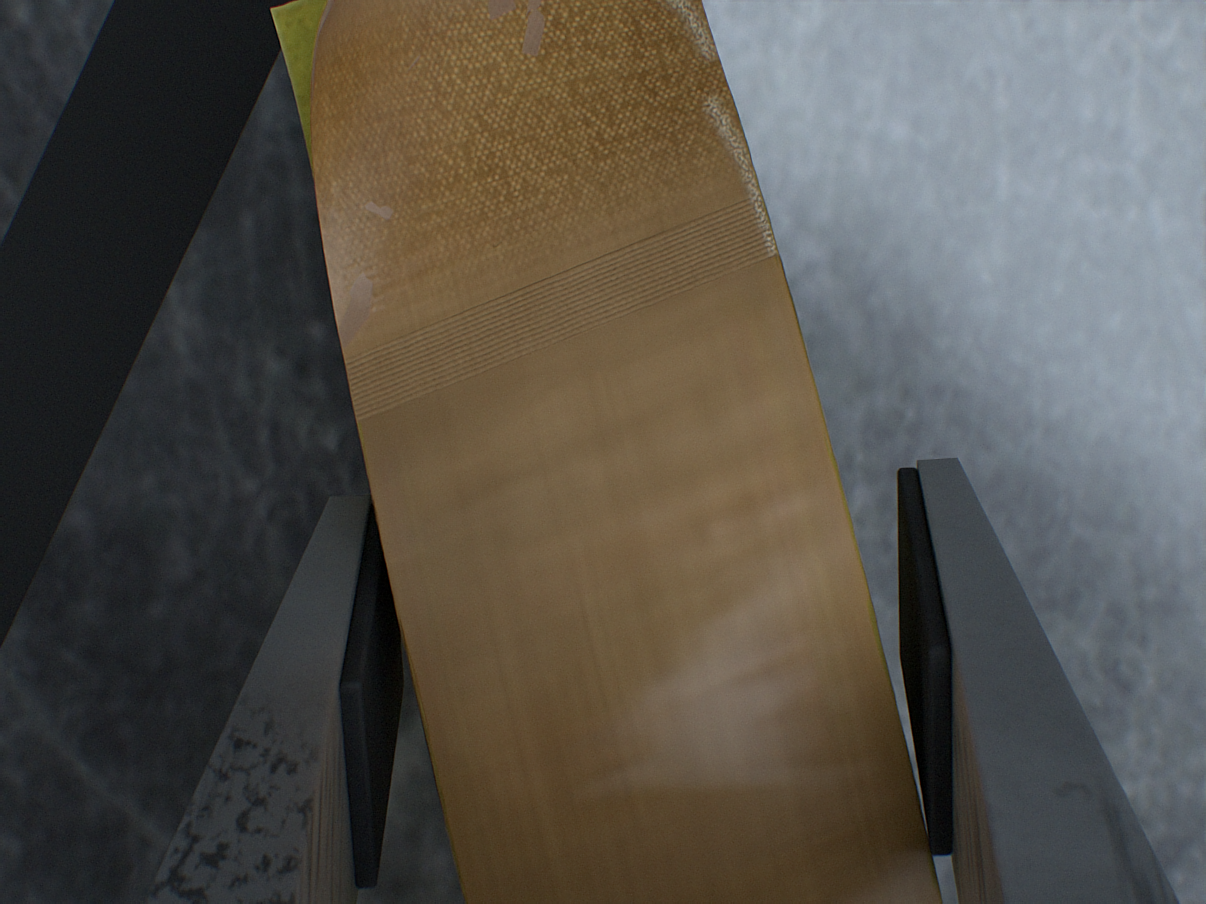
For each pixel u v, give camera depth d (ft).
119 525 1.209
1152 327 1.216
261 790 0.728
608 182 0.845
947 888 1.233
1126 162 1.210
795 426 0.808
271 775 0.734
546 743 0.799
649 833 0.799
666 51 0.867
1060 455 1.219
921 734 0.812
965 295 1.212
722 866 0.800
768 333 0.817
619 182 0.844
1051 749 0.717
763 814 0.799
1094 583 1.224
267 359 1.205
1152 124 1.209
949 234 1.210
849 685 0.799
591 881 0.799
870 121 1.205
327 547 0.846
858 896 0.803
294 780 0.731
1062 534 1.222
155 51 1.192
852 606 0.799
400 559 0.810
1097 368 1.216
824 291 1.210
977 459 1.218
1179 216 1.212
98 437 1.205
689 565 0.802
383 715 0.833
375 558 0.842
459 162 0.849
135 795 1.219
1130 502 1.222
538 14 0.868
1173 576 1.225
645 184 0.843
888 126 1.205
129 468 1.207
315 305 1.204
